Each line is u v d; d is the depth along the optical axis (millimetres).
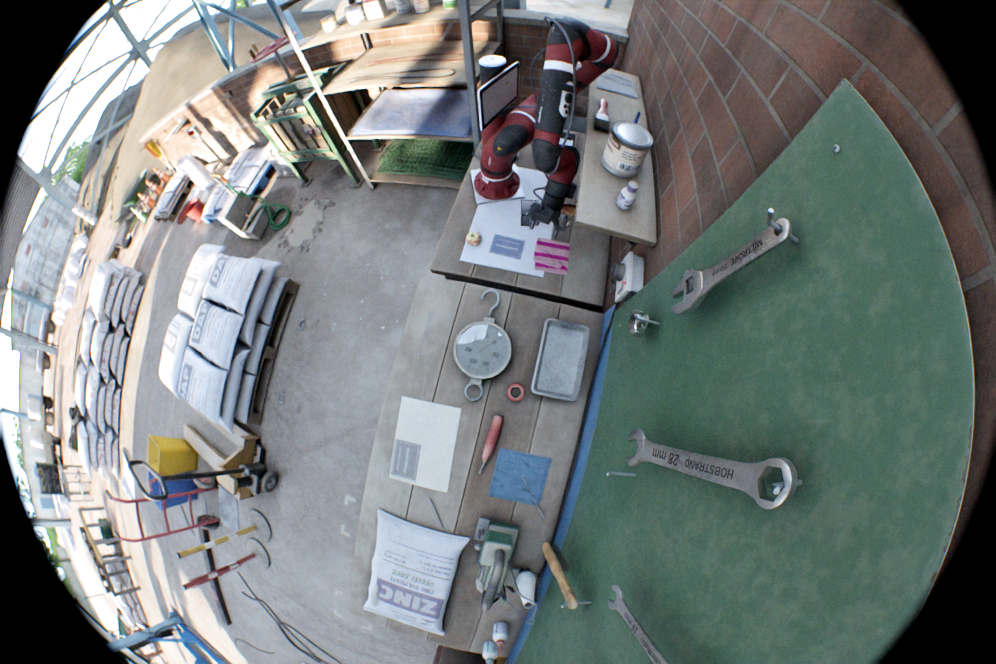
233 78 1347
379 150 2350
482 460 884
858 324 107
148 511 1243
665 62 594
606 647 241
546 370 959
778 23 122
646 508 362
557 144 718
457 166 2097
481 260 1133
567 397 912
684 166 523
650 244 665
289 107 1466
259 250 2112
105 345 1391
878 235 82
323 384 1792
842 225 123
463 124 1583
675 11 445
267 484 1463
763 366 222
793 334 186
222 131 2077
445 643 657
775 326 214
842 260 126
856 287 110
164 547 1126
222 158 2625
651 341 535
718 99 351
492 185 1155
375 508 832
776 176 210
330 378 1803
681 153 537
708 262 369
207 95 1437
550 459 881
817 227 156
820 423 129
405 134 1599
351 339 1876
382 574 704
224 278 1409
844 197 115
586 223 666
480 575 675
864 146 74
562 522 787
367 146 2394
